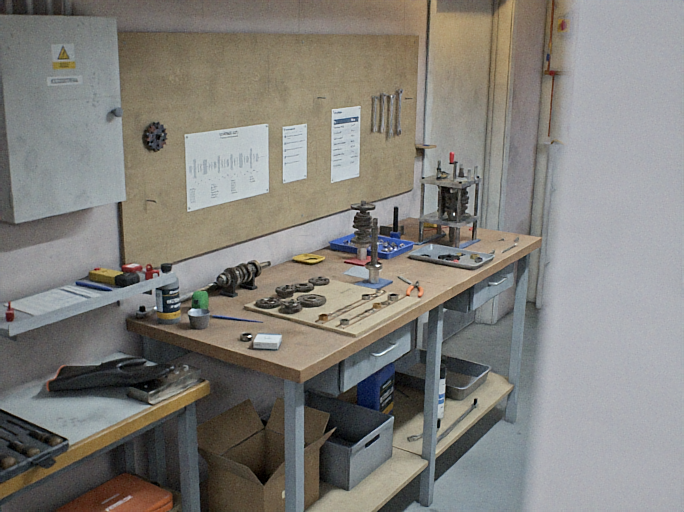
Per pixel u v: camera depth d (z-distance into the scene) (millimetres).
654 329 337
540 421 376
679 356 334
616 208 335
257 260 3000
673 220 323
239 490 2572
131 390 2174
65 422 2036
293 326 2453
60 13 2116
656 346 338
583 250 347
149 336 2449
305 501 2726
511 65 4663
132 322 2479
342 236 3464
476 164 4768
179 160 2555
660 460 348
